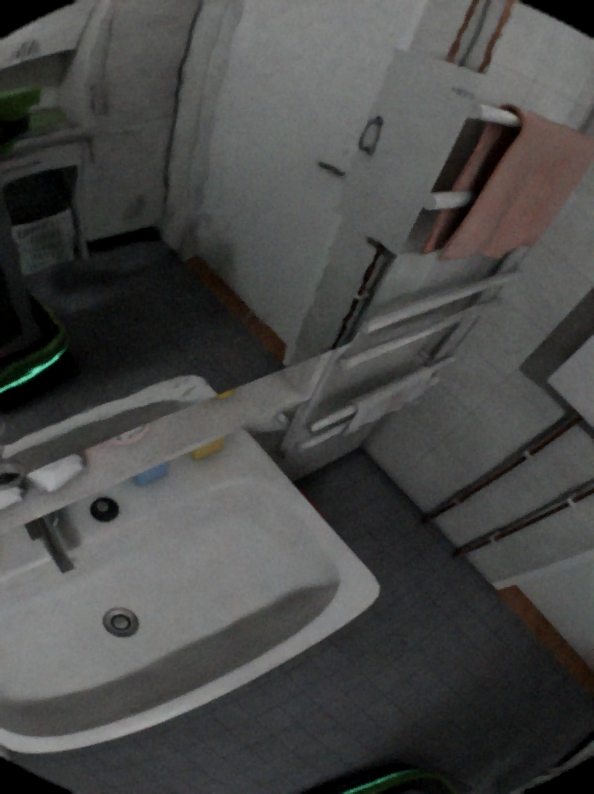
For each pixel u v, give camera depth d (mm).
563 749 1004
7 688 514
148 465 491
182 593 748
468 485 1450
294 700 1184
